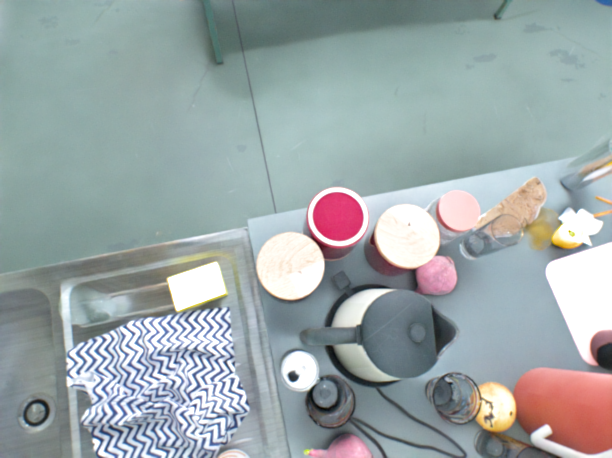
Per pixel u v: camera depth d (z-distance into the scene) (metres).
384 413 0.772
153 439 0.792
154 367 0.821
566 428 0.640
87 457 0.783
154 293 0.866
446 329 0.624
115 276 0.870
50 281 0.853
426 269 0.781
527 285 0.850
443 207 0.753
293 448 0.748
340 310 0.755
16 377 1.061
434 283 0.773
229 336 0.851
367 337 0.590
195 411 0.805
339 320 0.728
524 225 0.868
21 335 1.086
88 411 0.783
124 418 0.770
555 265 0.862
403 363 0.582
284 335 0.796
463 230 0.746
